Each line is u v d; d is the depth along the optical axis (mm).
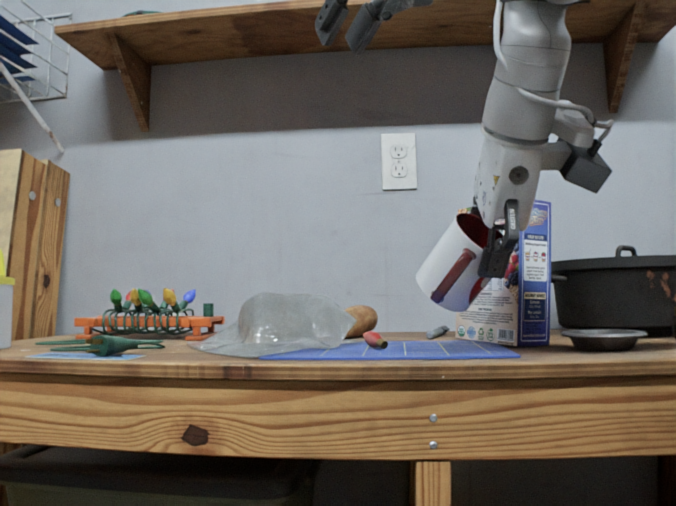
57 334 1205
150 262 1190
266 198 1170
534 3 543
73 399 654
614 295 817
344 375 612
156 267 1188
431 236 1126
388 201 1141
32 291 1081
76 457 791
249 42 1118
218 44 1122
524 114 557
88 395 653
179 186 1194
